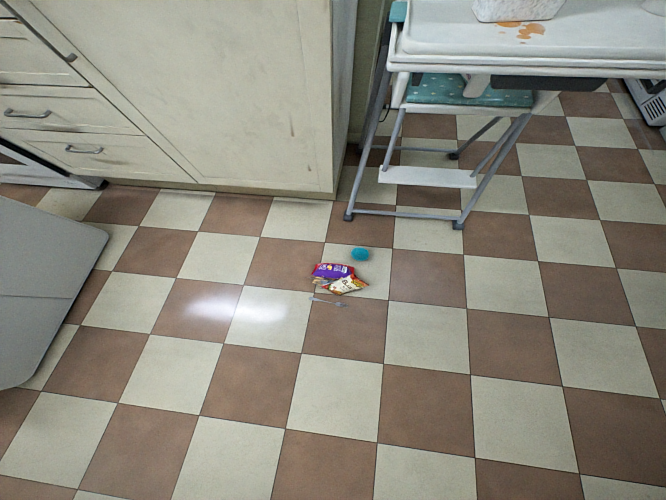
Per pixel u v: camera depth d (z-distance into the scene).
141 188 1.152
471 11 0.320
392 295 0.890
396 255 0.957
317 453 0.702
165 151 0.763
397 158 1.173
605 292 0.867
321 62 0.432
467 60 0.274
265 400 0.763
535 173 1.105
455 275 0.914
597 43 0.279
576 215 1.004
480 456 0.686
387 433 0.716
